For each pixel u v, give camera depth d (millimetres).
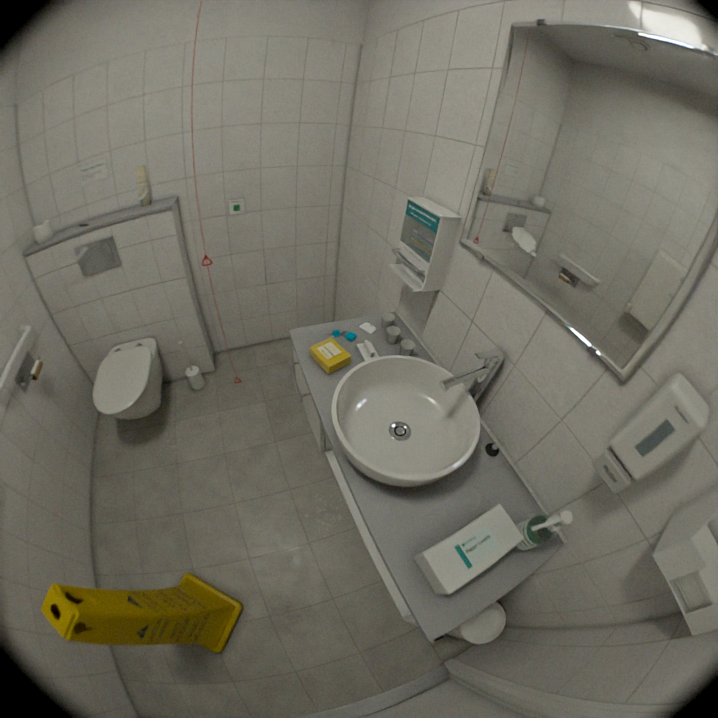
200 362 1710
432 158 819
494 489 724
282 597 922
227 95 903
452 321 949
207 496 1208
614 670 184
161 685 385
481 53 472
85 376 1284
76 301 1019
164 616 434
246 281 1688
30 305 764
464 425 790
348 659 735
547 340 619
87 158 731
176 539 998
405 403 894
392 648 791
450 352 994
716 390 250
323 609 910
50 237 779
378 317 1243
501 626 688
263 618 827
